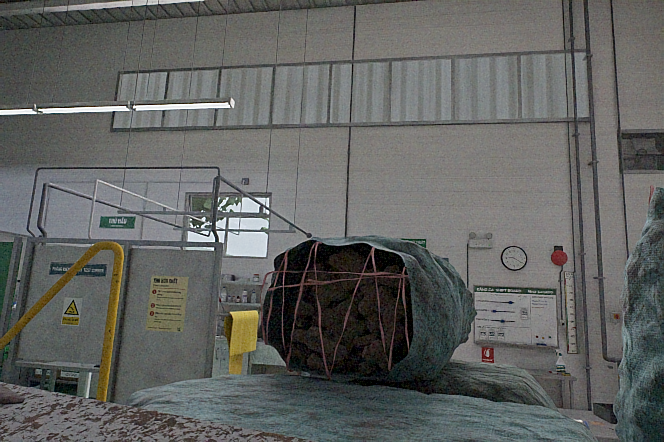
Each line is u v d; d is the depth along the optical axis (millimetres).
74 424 354
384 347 731
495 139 6081
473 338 5686
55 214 7095
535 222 5801
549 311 5572
